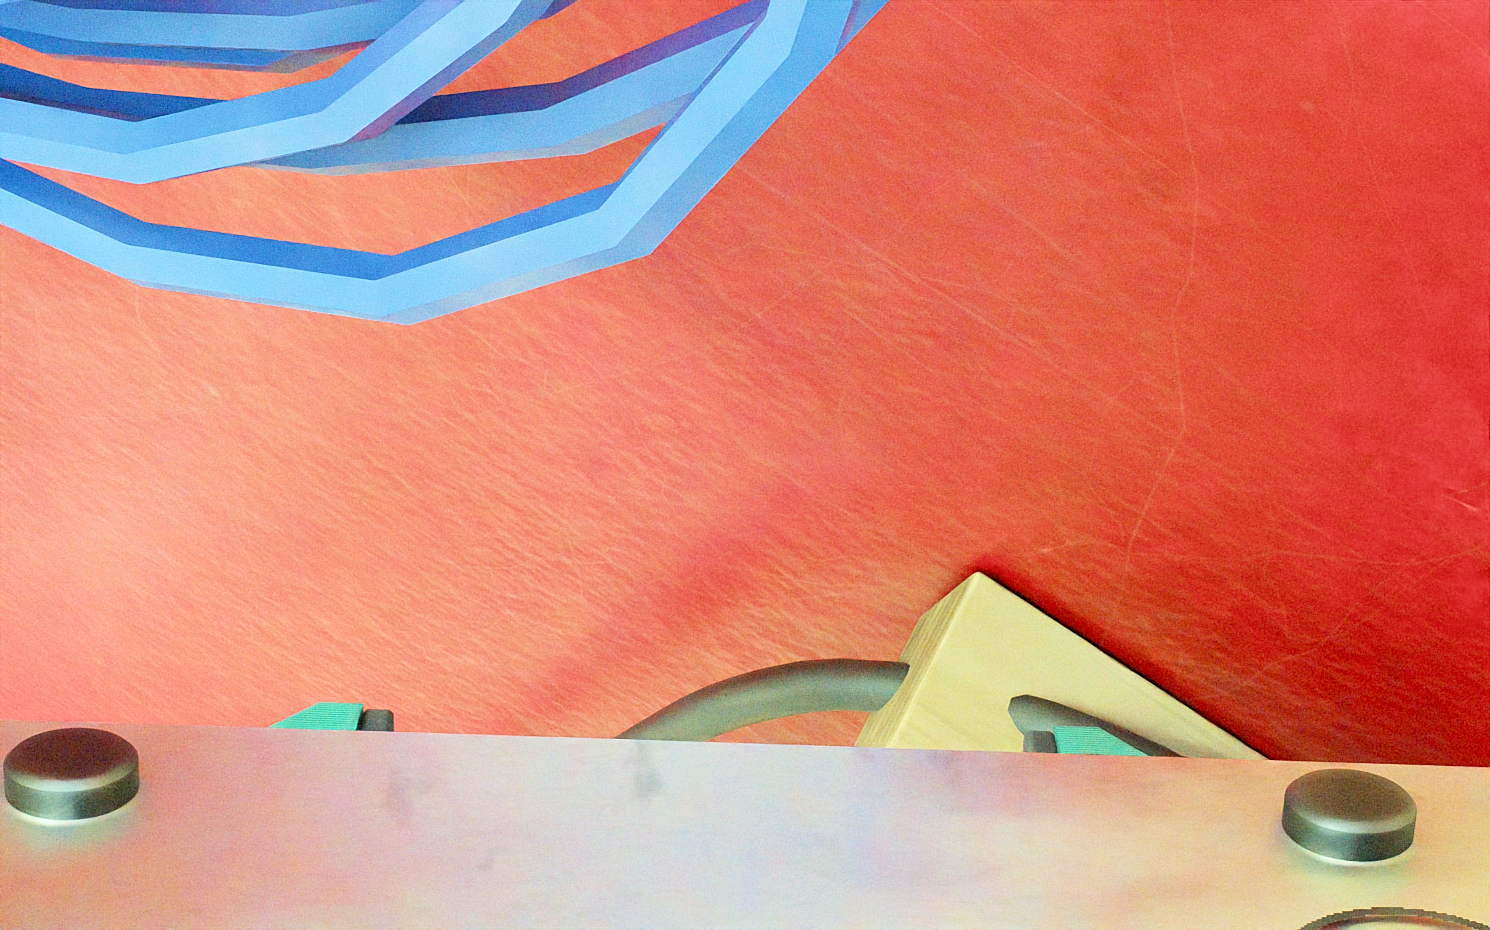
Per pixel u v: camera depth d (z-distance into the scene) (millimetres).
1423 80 279
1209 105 295
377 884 135
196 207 397
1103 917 135
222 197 392
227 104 254
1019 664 376
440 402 409
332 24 250
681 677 441
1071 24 295
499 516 427
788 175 334
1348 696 366
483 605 451
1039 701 373
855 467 375
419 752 147
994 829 142
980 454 361
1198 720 382
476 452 415
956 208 325
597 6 325
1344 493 335
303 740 147
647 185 226
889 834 141
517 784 144
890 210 331
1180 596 366
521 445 408
